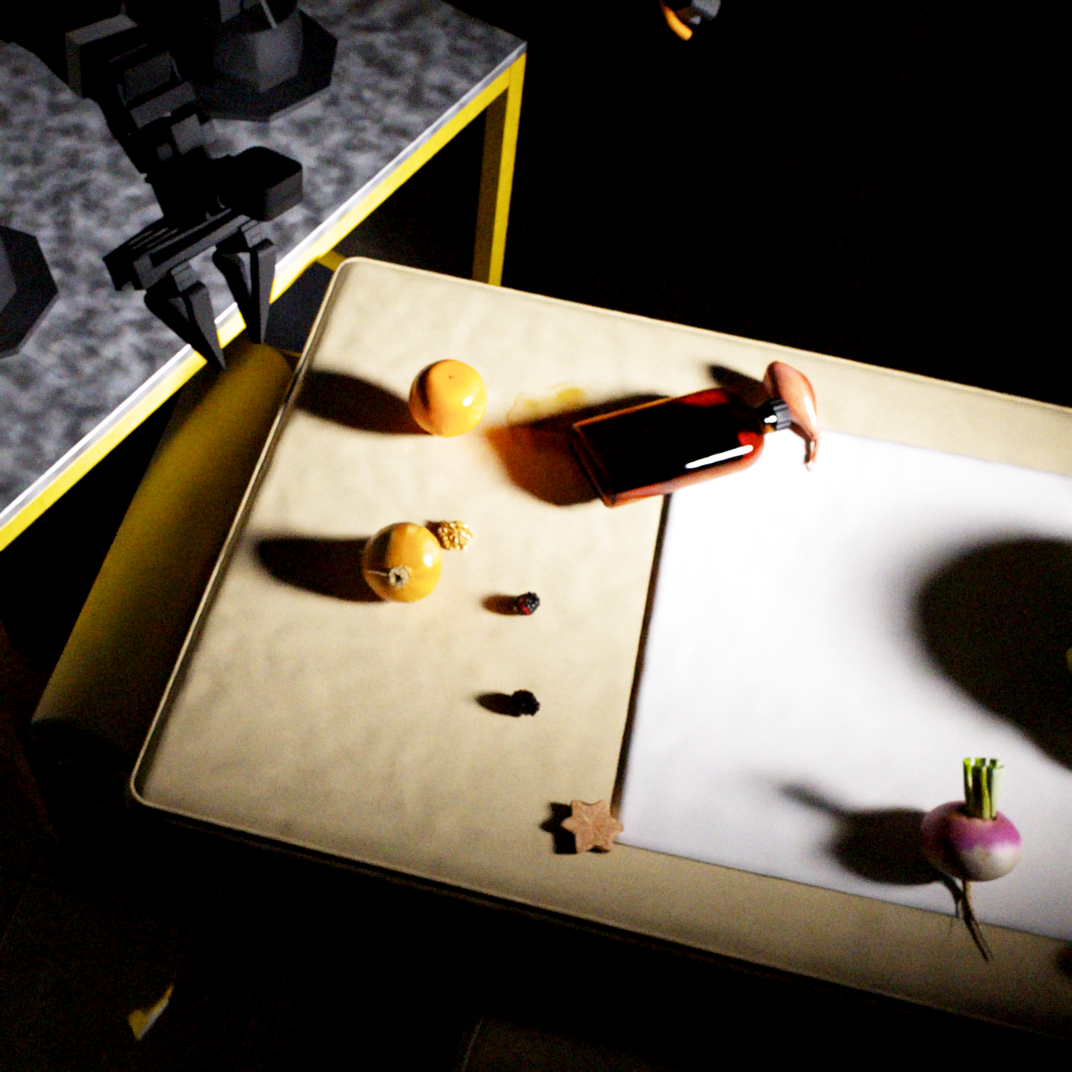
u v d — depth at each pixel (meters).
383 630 1.345
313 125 1.682
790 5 2.290
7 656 1.523
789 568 1.394
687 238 2.610
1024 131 2.339
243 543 1.391
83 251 1.566
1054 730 1.311
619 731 1.297
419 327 1.543
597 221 2.625
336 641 1.337
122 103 1.032
